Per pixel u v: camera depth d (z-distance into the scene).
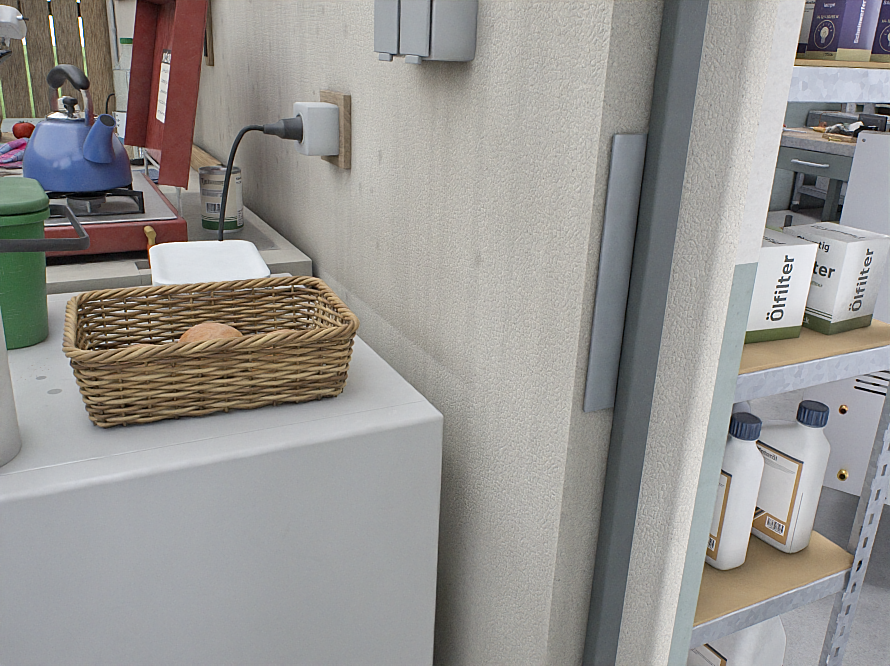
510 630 0.843
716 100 0.653
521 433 0.773
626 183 0.633
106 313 0.863
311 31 1.190
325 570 0.788
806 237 1.040
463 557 0.928
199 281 0.935
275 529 0.746
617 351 0.687
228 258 1.048
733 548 1.123
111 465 0.675
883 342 1.020
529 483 0.770
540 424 0.739
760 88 0.671
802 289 0.995
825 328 1.035
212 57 1.826
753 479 1.091
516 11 0.693
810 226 1.078
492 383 0.813
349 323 0.792
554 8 0.644
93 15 3.899
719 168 0.679
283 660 0.801
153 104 1.578
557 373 0.703
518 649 0.832
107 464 0.676
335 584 0.800
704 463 0.798
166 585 0.713
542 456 0.743
